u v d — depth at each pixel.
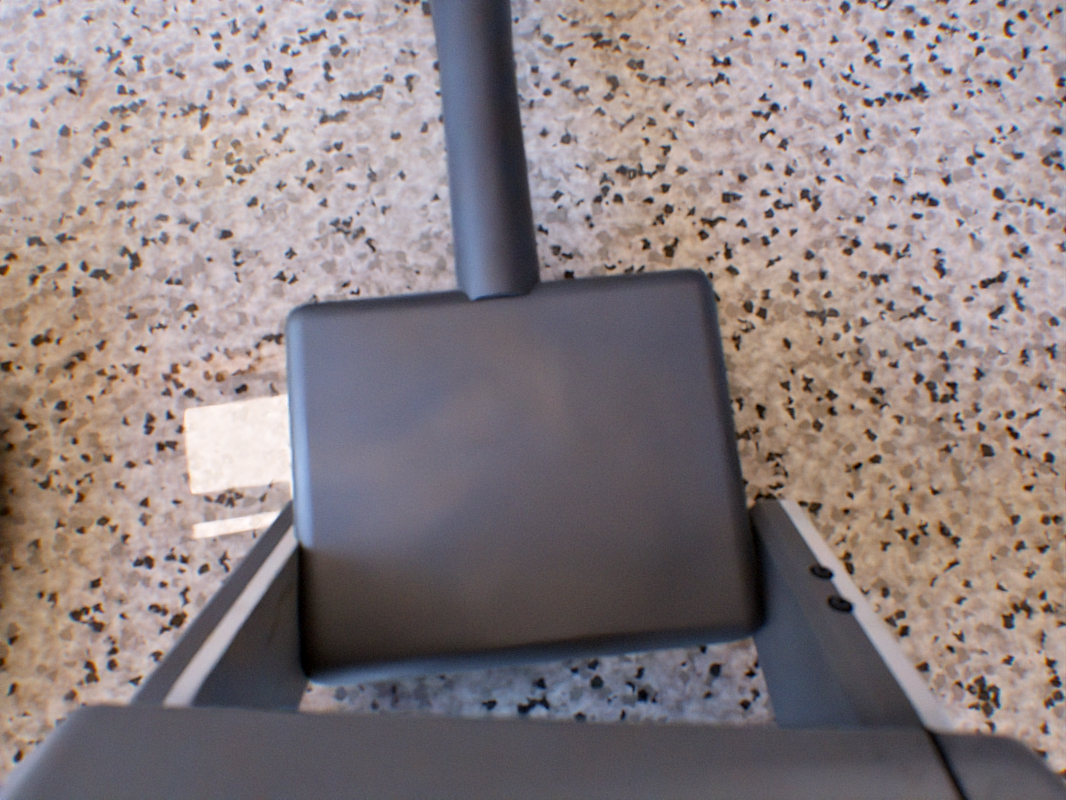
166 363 0.148
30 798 0.054
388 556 0.106
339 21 0.160
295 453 0.109
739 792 0.054
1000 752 0.057
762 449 0.147
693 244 0.154
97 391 0.147
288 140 0.156
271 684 0.097
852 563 0.144
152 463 0.145
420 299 0.113
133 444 0.145
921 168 0.157
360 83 0.158
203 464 0.145
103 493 0.143
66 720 0.061
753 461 0.147
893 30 0.162
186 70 0.158
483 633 0.104
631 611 0.105
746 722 0.139
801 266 0.153
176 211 0.153
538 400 0.110
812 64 0.161
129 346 0.148
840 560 0.144
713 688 0.140
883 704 0.074
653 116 0.158
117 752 0.057
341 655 0.103
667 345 0.112
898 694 0.075
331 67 0.158
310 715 0.061
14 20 0.159
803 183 0.156
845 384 0.150
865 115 0.159
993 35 0.163
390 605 0.105
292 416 0.111
